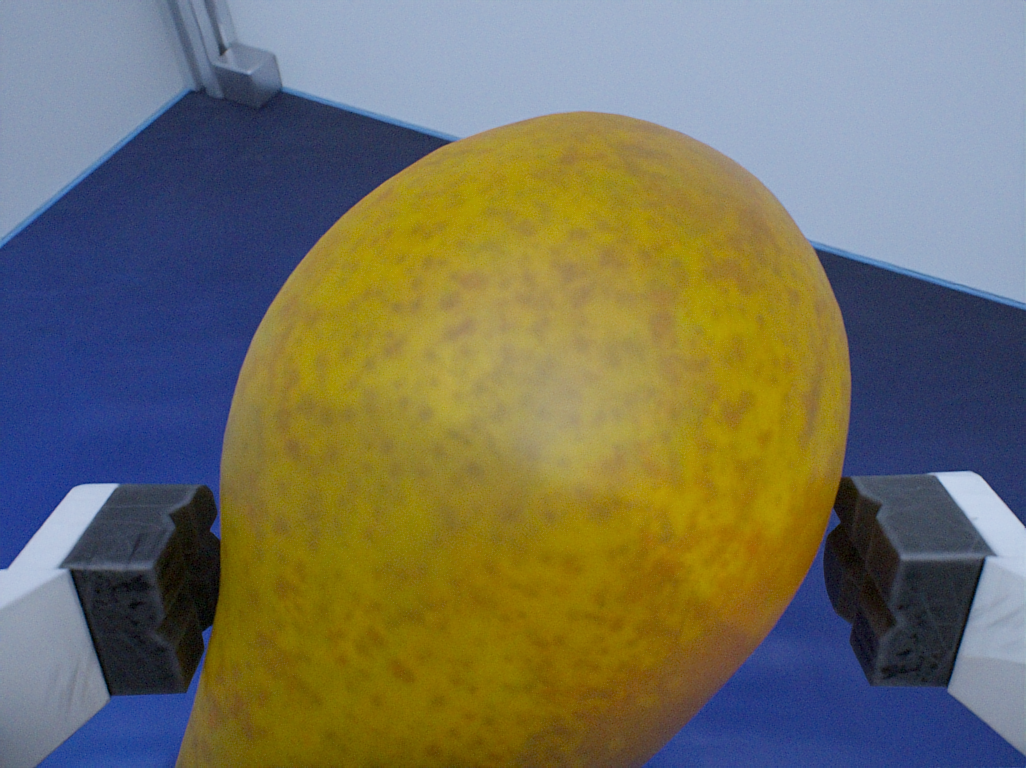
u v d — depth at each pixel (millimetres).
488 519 73
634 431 74
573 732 81
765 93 576
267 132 734
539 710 79
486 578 74
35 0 613
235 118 747
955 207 575
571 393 73
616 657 78
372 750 80
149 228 660
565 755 82
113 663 92
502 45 640
